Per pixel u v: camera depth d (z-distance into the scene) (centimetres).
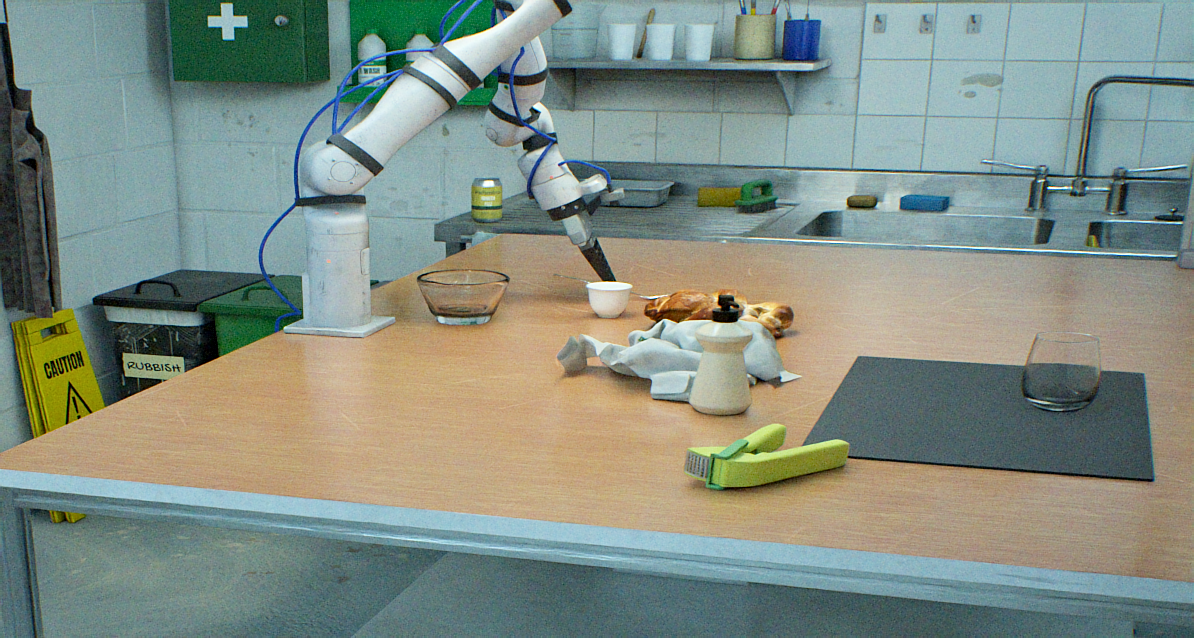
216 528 418.8
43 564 394.1
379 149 252.8
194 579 383.7
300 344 256.0
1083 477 186.5
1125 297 287.6
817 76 408.0
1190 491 181.2
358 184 254.4
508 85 269.0
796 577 167.8
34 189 383.6
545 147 279.5
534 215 398.6
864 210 399.9
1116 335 258.1
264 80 439.4
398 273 463.1
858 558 163.8
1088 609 159.5
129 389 443.2
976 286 298.5
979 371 234.3
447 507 177.7
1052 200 398.7
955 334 259.6
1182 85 364.0
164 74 461.9
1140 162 390.4
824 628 300.5
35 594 201.8
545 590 319.9
